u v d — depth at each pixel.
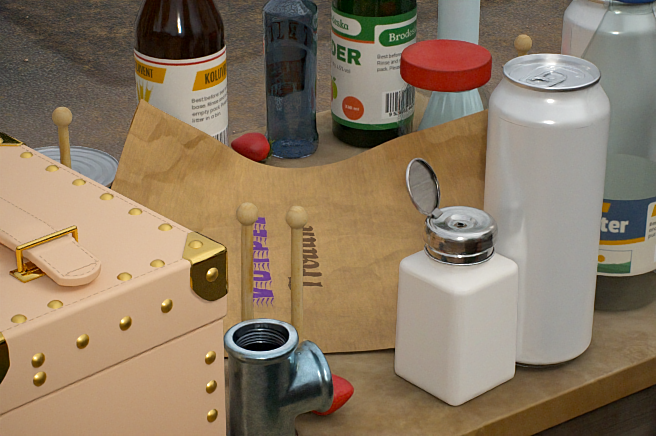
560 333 0.921
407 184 0.876
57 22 3.355
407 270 0.893
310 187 1.148
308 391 0.845
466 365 0.890
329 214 1.114
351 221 1.105
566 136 0.867
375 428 0.879
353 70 1.193
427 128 1.118
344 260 1.053
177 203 1.106
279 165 1.191
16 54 3.185
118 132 2.836
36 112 2.917
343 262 1.051
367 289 1.017
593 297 0.933
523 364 0.936
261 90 3.017
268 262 1.050
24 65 3.130
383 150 1.145
